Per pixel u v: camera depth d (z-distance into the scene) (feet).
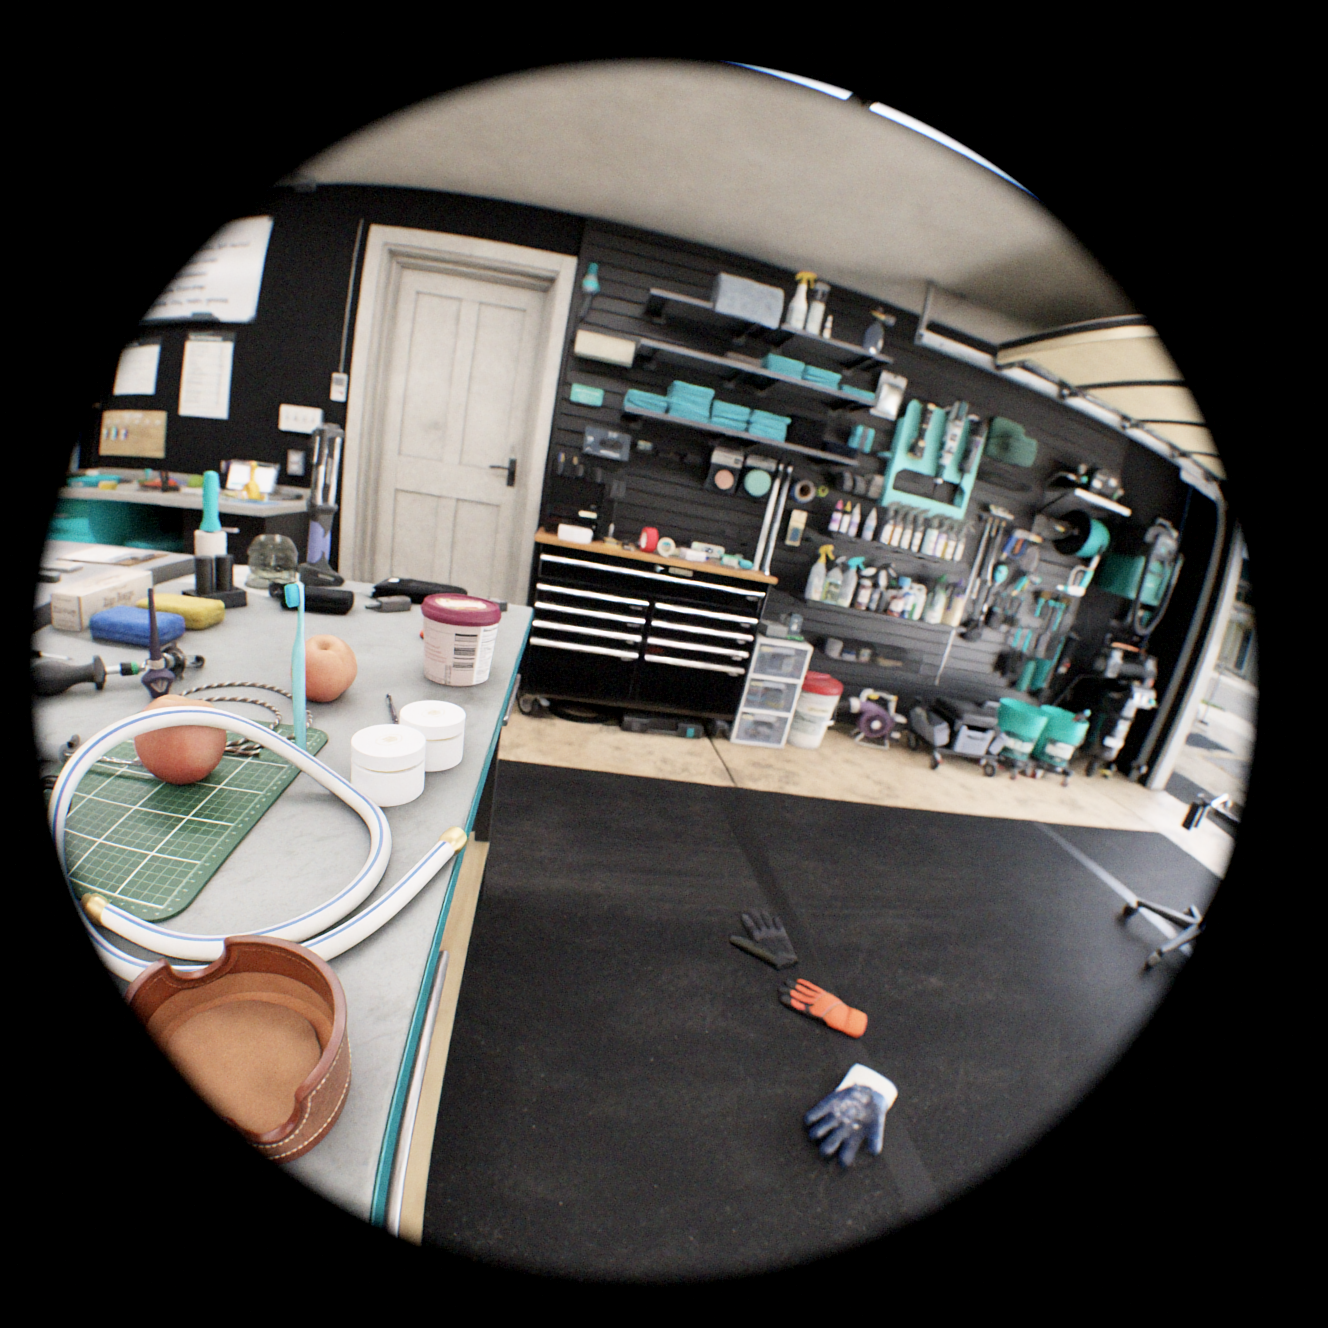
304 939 1.043
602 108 5.009
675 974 4.617
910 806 8.633
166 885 1.061
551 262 7.971
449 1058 3.480
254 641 2.544
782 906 5.742
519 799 6.753
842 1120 3.410
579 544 7.987
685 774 8.263
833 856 6.843
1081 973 5.247
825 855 6.834
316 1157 0.664
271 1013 0.840
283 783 1.529
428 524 9.632
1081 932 5.973
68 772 0.969
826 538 10.090
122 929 0.874
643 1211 2.751
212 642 2.423
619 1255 2.459
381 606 3.427
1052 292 6.592
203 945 0.920
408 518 9.548
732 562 9.092
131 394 7.591
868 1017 4.456
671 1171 3.022
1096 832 8.796
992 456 9.707
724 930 5.248
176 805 1.314
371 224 7.434
